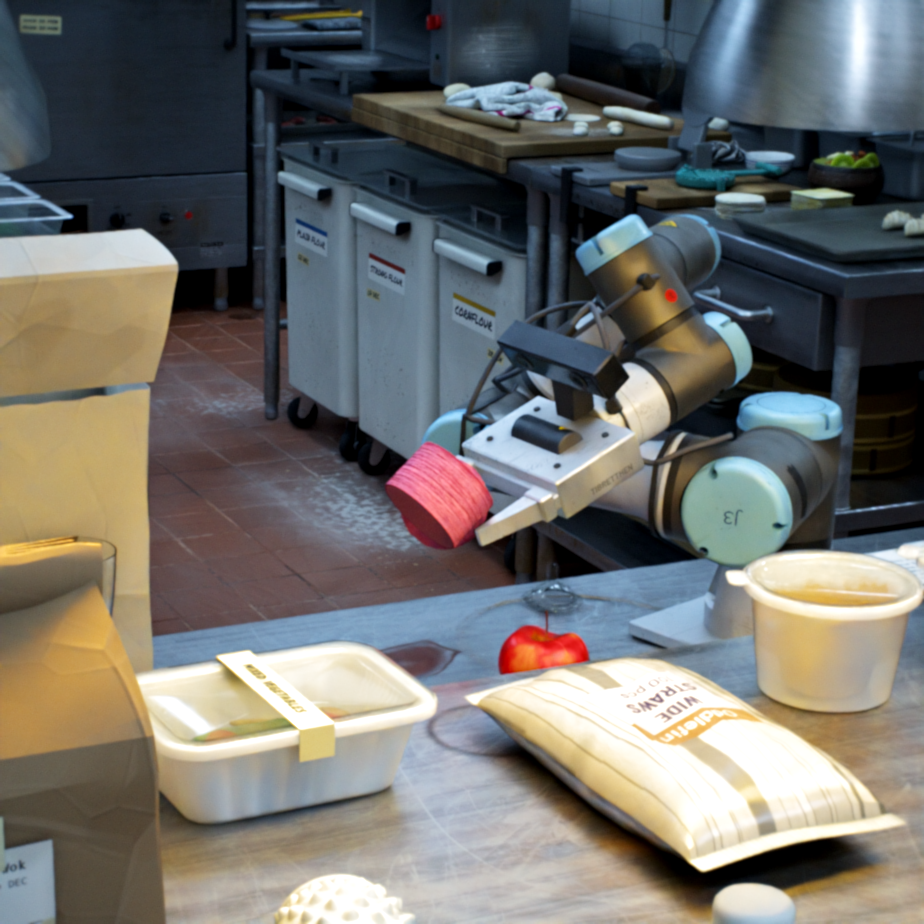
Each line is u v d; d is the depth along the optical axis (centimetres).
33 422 177.5
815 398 202.5
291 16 730.6
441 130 481.4
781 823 129.2
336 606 470.6
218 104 694.5
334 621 208.3
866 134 452.6
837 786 132.0
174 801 134.5
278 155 582.0
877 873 129.8
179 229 699.8
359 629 206.5
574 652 184.0
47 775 97.8
